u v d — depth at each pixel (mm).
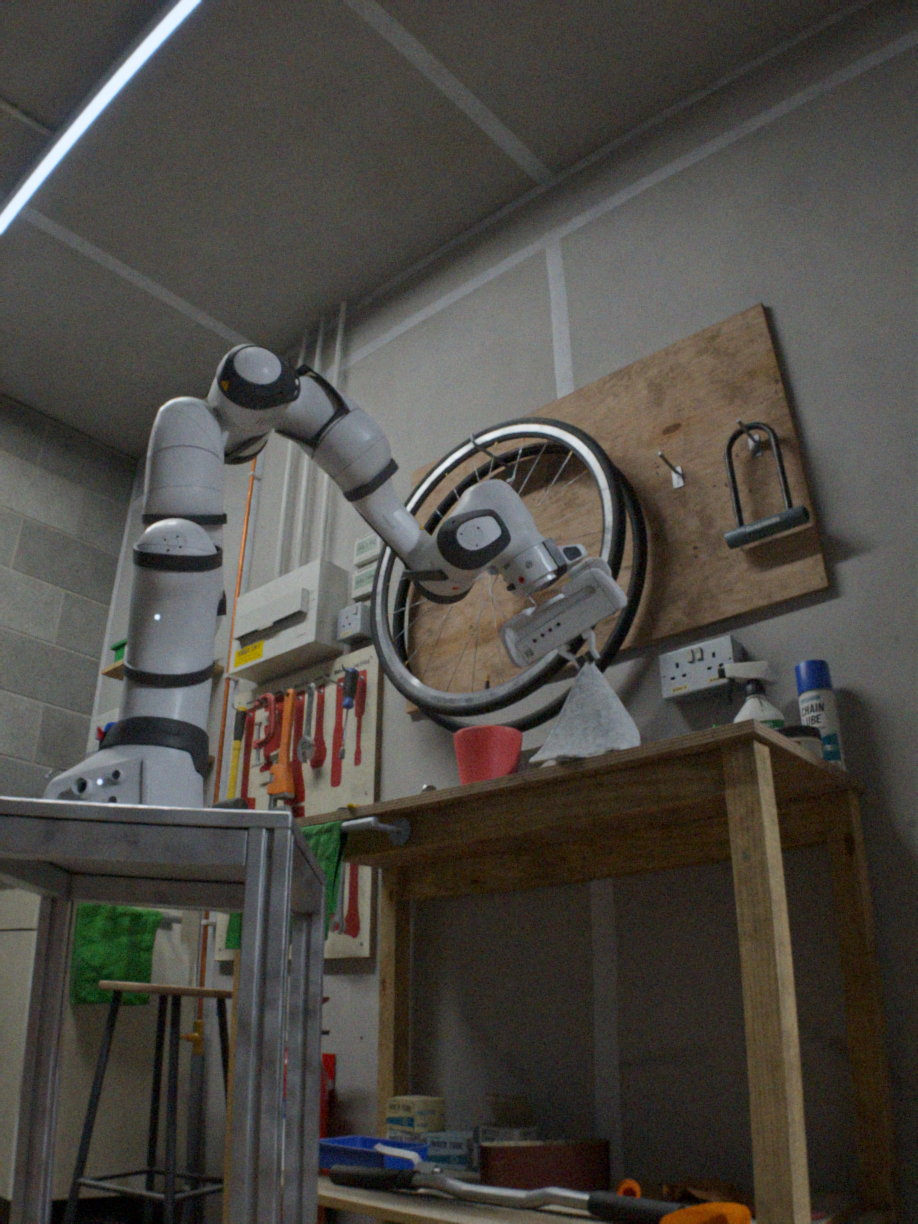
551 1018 1535
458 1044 1644
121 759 988
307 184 2416
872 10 1797
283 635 2313
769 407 1647
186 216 2504
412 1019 1738
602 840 1543
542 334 2185
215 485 1194
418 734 2005
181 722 1026
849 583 1443
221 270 2712
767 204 1831
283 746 2207
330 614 2286
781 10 1883
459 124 2237
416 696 1860
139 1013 2083
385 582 2067
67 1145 1823
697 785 1054
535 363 2165
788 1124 832
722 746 1045
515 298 2308
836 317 1623
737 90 2012
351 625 2220
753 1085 873
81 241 2564
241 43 1993
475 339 2361
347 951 1894
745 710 1416
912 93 1652
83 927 1990
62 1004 1087
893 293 1552
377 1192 1222
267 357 1235
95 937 2001
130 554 3376
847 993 1157
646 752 1090
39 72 2017
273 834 819
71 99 2102
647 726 1619
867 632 1394
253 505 2845
